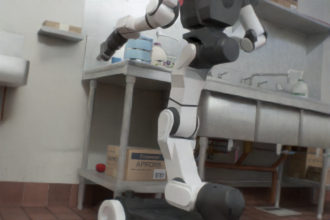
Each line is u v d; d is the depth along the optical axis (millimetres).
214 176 3102
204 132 2243
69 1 2463
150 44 2087
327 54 3896
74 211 2343
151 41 2098
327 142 2861
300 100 2599
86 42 2493
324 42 3867
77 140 2500
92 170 2420
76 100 2495
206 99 2256
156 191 2048
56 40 2421
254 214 2839
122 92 2668
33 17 2342
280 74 3115
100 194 2580
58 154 2433
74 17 2482
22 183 2309
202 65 1778
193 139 1924
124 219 1753
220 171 3134
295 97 2569
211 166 2755
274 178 3112
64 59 2450
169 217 1721
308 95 3673
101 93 2586
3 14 2247
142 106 2751
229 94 2332
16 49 2239
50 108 2405
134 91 2717
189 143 1885
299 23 3358
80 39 2407
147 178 2203
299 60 3648
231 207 1508
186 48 1787
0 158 2246
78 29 2388
